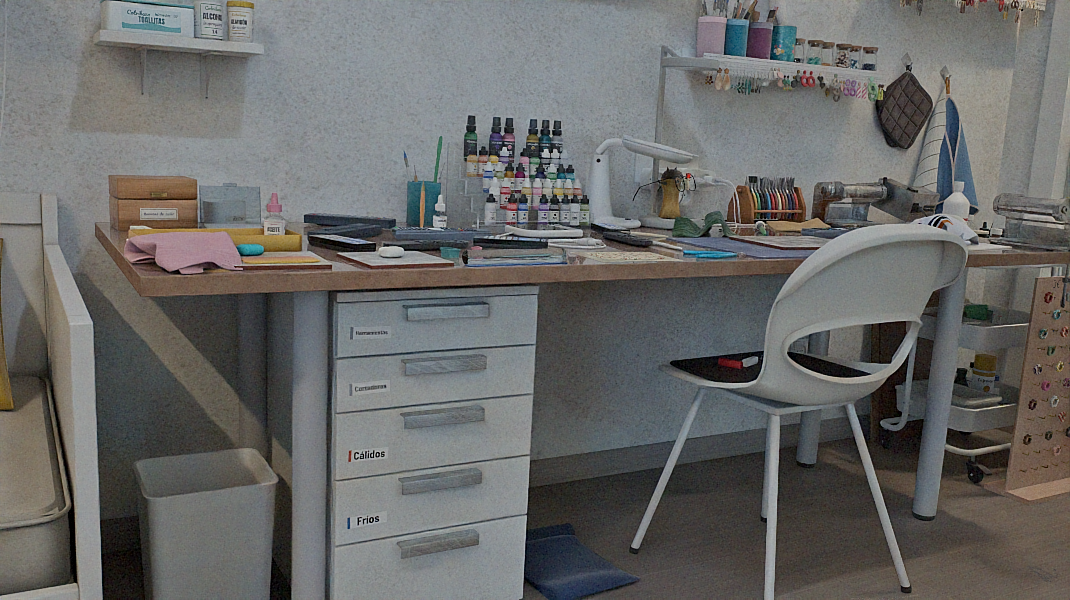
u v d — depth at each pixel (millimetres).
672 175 2462
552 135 2479
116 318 2044
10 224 1880
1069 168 3213
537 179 2282
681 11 2603
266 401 2051
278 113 2131
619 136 2579
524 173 2301
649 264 1762
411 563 1793
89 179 1969
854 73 2820
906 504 2646
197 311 2123
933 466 2499
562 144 2414
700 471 2828
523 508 1895
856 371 2151
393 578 1780
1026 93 3278
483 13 2324
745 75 2624
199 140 2060
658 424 2829
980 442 3255
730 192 2802
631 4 2523
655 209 2564
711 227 2441
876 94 2876
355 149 2231
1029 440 2736
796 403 1934
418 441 1754
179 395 2137
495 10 2338
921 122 3099
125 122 1983
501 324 1794
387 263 1536
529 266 1640
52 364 1893
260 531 1783
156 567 1709
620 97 2558
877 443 3186
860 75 2833
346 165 2227
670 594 2051
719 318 2870
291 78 2130
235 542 1764
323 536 1694
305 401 1628
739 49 2614
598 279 1713
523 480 1882
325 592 1770
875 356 3178
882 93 2885
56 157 1933
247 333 1996
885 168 3098
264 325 2012
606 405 2723
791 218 2801
